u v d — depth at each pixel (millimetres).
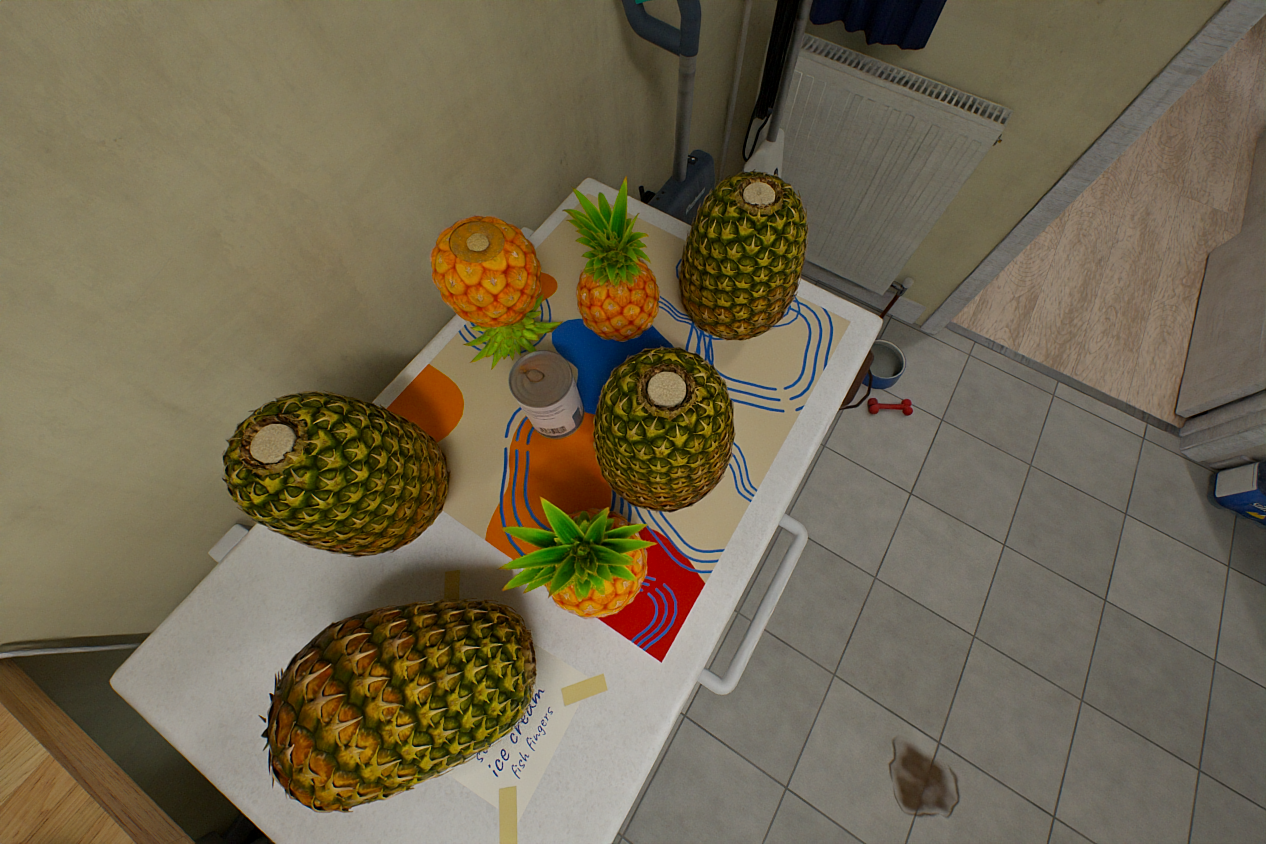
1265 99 2254
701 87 1236
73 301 417
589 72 840
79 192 388
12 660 505
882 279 1531
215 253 491
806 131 1278
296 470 394
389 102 566
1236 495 1414
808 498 1475
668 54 1026
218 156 453
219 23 408
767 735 1231
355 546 473
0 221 360
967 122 1067
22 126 347
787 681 1280
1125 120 985
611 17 818
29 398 424
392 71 551
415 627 423
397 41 539
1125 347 1706
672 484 457
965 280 1473
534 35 698
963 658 1308
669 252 758
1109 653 1319
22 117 345
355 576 563
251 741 498
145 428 517
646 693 521
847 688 1276
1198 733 1248
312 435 404
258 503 391
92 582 550
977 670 1297
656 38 730
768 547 1415
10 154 349
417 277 738
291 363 627
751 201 507
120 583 579
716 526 592
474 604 470
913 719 1250
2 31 321
